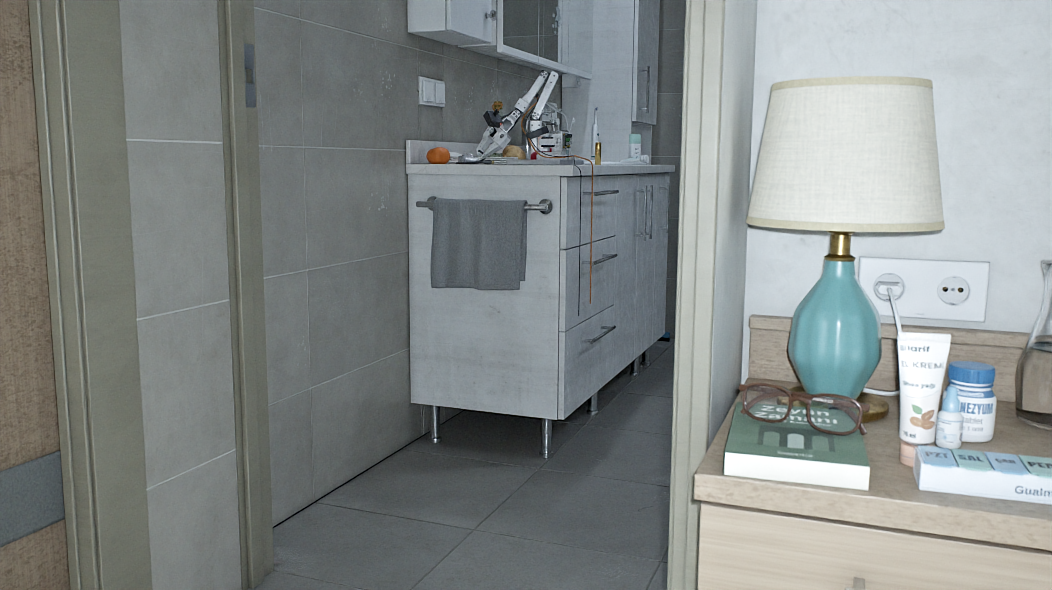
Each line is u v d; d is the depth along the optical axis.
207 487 1.654
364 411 2.438
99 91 1.366
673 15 4.141
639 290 3.293
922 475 0.831
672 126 4.211
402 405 2.643
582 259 2.590
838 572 0.843
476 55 2.995
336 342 2.286
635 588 1.792
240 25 1.644
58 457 1.481
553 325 2.481
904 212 0.969
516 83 3.350
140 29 1.438
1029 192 1.132
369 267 2.419
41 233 1.430
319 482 2.249
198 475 1.629
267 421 1.808
